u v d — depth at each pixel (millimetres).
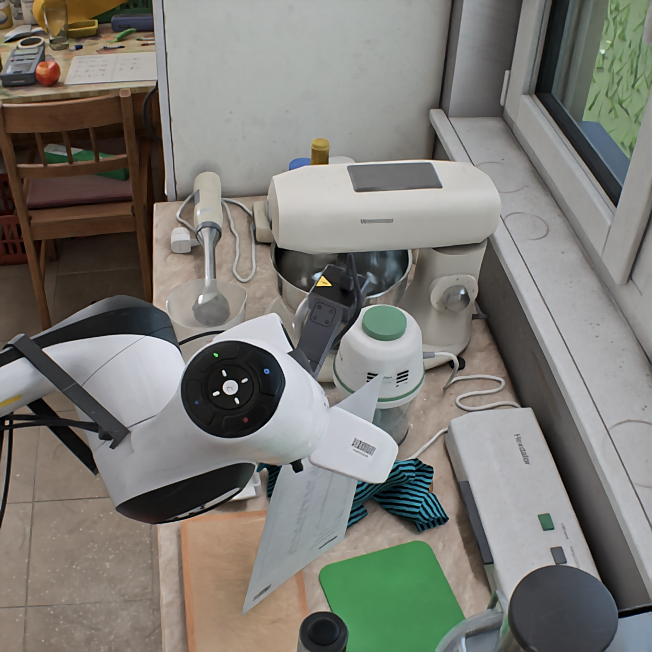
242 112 1629
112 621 1979
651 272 1098
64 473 2304
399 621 1065
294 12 1499
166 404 614
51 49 2634
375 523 1184
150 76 2480
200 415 562
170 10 1456
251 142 1680
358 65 1596
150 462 590
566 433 1198
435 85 1652
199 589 1071
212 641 1015
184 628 1047
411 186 1217
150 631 1967
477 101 1631
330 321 748
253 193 1767
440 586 1106
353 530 1173
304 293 1260
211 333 794
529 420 1249
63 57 2587
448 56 1604
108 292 2877
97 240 3089
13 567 2068
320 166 1258
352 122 1684
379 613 1073
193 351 1420
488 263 1489
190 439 572
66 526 2175
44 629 1946
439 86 1655
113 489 608
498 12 1500
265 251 1627
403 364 1152
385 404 1181
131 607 2012
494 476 1166
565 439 1203
